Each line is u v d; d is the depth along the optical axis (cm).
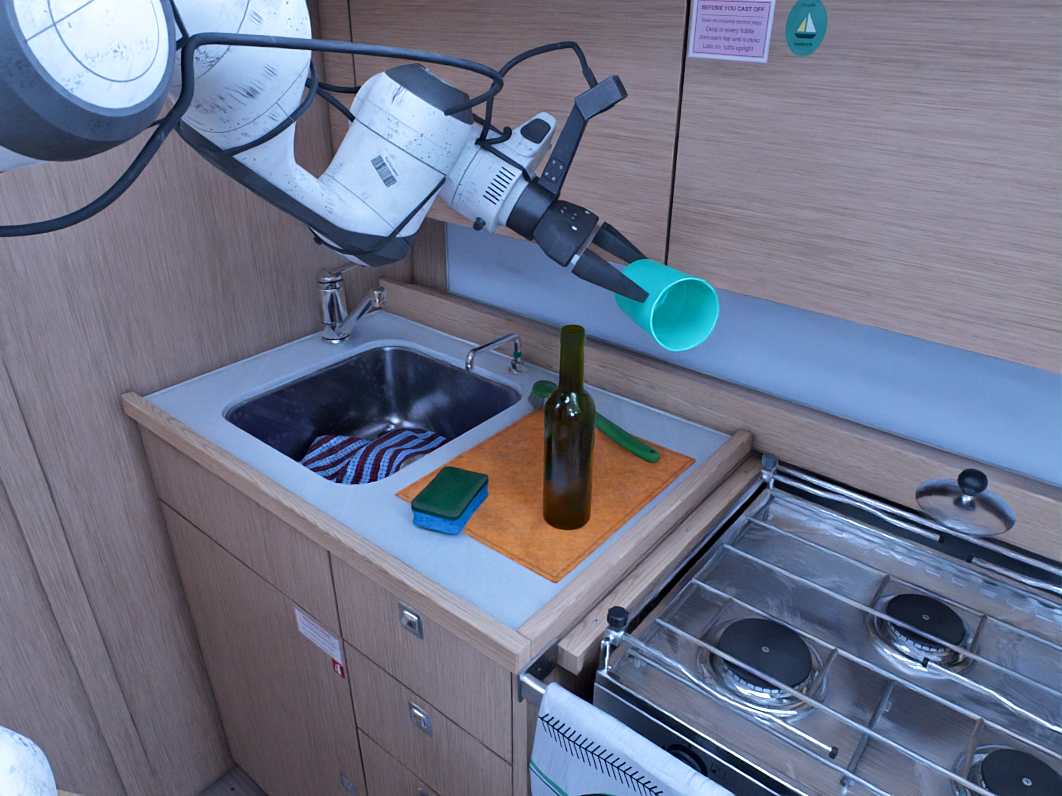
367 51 41.4
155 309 117.2
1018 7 65.9
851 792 66.0
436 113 63.2
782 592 88.7
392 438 130.1
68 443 112.7
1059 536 86.9
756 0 79.8
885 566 93.0
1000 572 84.0
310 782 130.8
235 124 47.8
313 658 108.5
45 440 109.9
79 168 102.6
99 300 110.1
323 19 123.2
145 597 131.1
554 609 76.6
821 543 96.9
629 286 71.4
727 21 82.6
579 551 87.4
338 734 113.4
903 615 81.8
